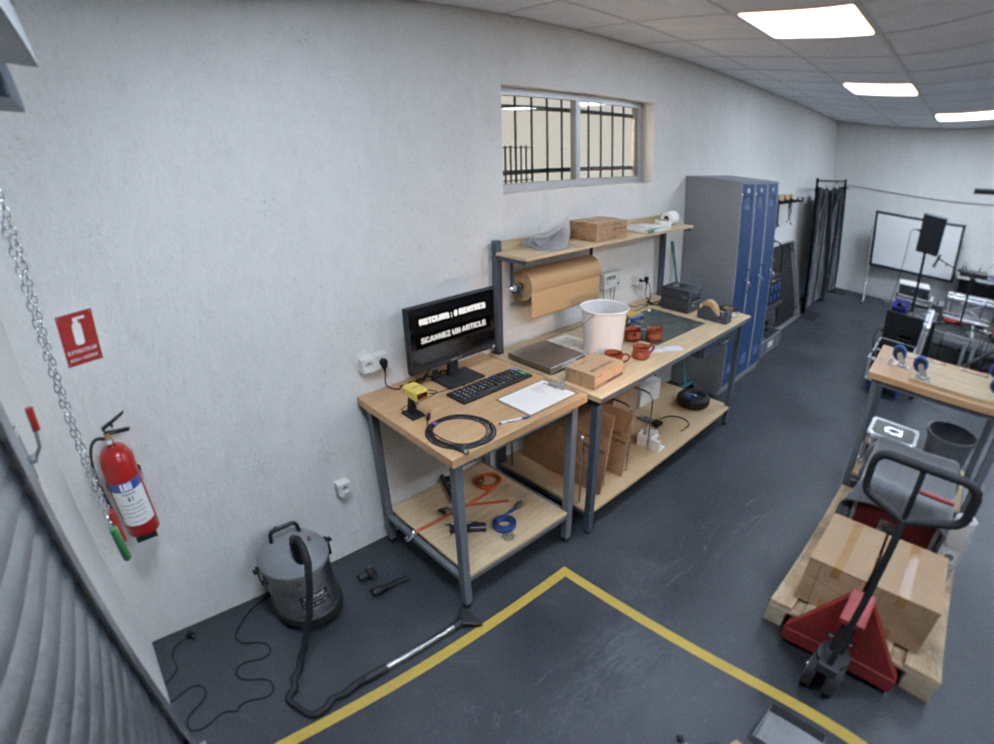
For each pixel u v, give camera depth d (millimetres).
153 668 1761
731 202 3805
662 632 2199
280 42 1791
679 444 3426
